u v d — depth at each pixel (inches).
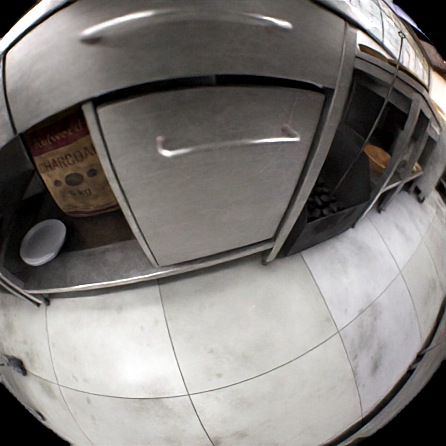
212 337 21.77
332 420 8.95
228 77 24.10
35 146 13.81
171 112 8.60
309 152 13.84
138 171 10.58
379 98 40.40
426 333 11.94
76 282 18.24
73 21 2.64
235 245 21.19
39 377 9.81
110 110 7.35
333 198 32.59
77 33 3.33
